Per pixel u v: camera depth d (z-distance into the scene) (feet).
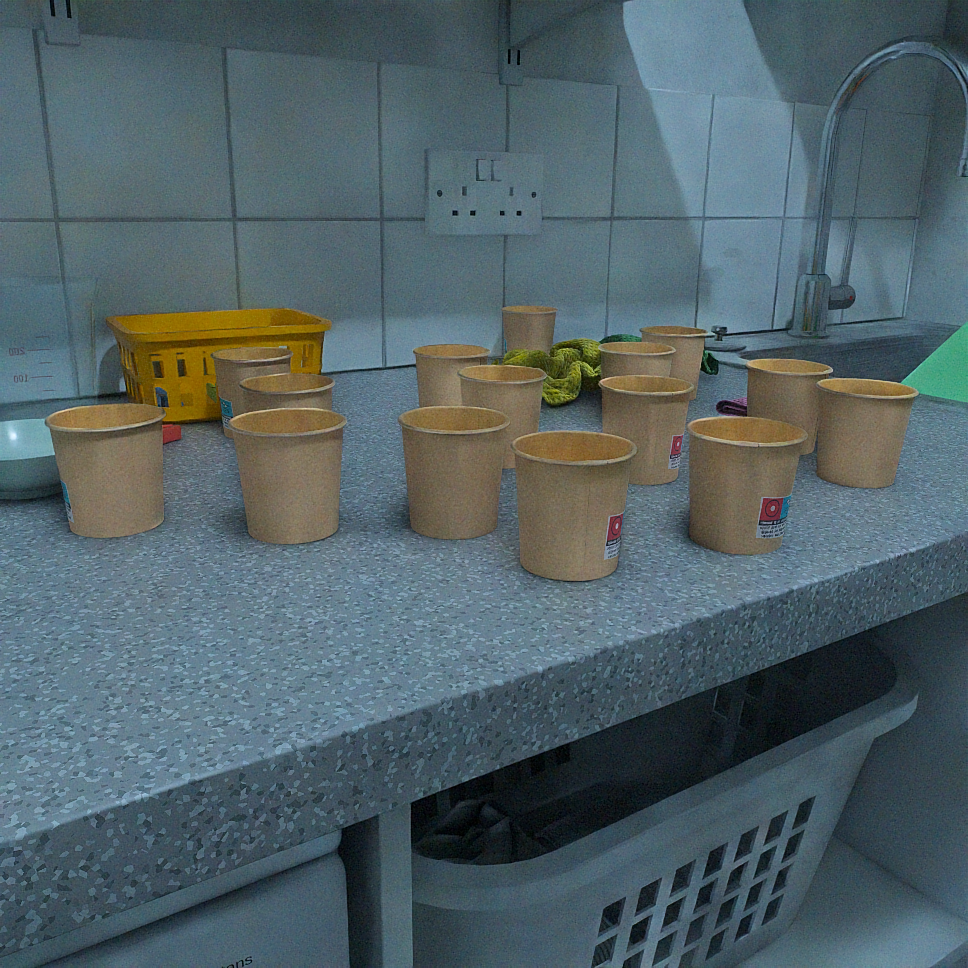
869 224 4.510
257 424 1.709
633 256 3.748
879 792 3.002
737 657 1.442
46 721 1.077
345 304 3.115
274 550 1.601
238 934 1.221
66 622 1.324
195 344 2.398
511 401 2.040
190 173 2.741
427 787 1.158
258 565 1.536
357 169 3.019
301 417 1.738
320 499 1.626
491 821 2.891
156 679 1.173
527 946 1.954
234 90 2.750
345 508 1.819
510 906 1.777
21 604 1.380
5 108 2.447
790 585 1.485
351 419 2.536
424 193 3.171
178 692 1.143
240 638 1.284
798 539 1.686
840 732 2.281
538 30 3.040
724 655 1.422
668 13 3.562
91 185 2.605
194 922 1.190
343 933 1.324
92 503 1.622
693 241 3.906
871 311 4.691
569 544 1.465
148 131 2.650
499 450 1.650
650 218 3.755
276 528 1.619
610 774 3.434
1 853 0.883
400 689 1.157
